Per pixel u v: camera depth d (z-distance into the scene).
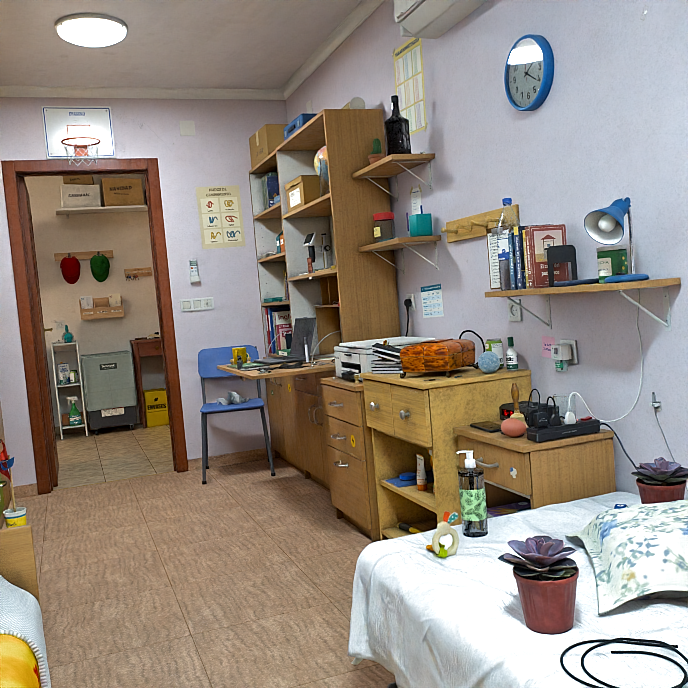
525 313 2.802
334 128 3.674
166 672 2.285
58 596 2.993
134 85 4.842
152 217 4.995
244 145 5.197
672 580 1.435
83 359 6.906
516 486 2.303
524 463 2.248
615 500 2.127
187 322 5.094
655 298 2.180
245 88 5.121
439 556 1.801
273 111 5.261
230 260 5.185
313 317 4.589
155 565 3.262
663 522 1.560
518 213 2.773
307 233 4.561
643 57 2.129
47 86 4.700
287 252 4.521
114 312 7.344
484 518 1.932
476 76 2.952
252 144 5.048
